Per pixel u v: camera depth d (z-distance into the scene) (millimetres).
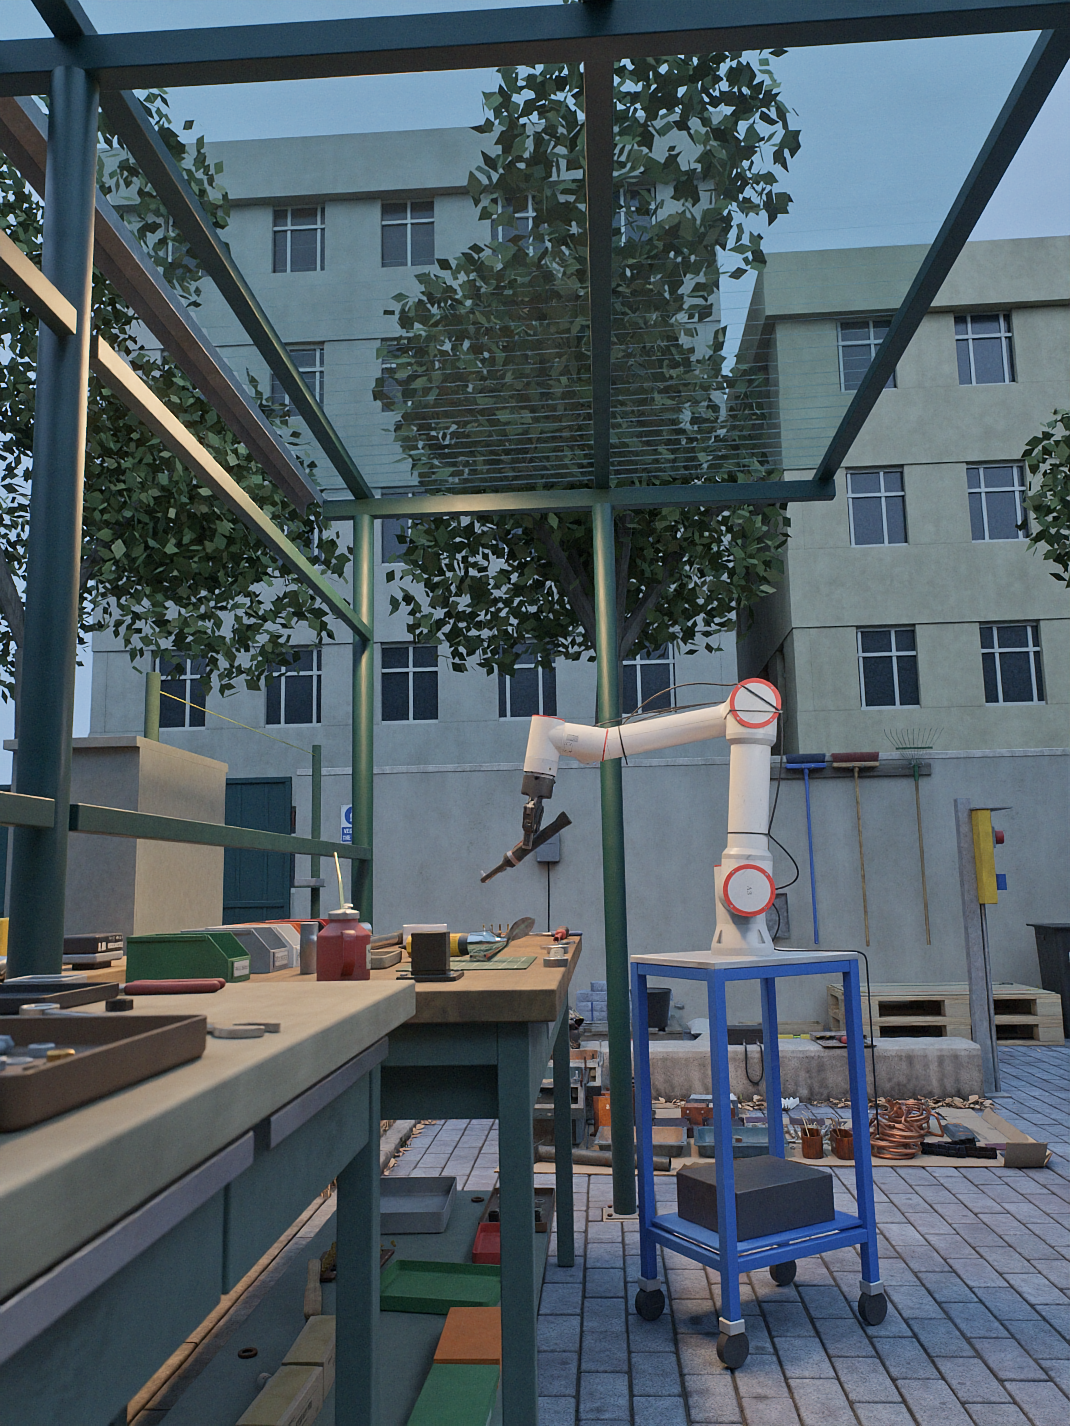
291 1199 992
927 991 6673
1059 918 7349
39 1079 572
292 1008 1112
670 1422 2034
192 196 2125
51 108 1668
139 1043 689
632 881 7559
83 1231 518
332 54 1658
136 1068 683
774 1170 2548
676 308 8452
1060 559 11971
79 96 1670
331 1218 2721
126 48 1679
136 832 1754
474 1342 1845
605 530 3602
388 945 2683
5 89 1718
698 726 2663
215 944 1657
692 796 7622
